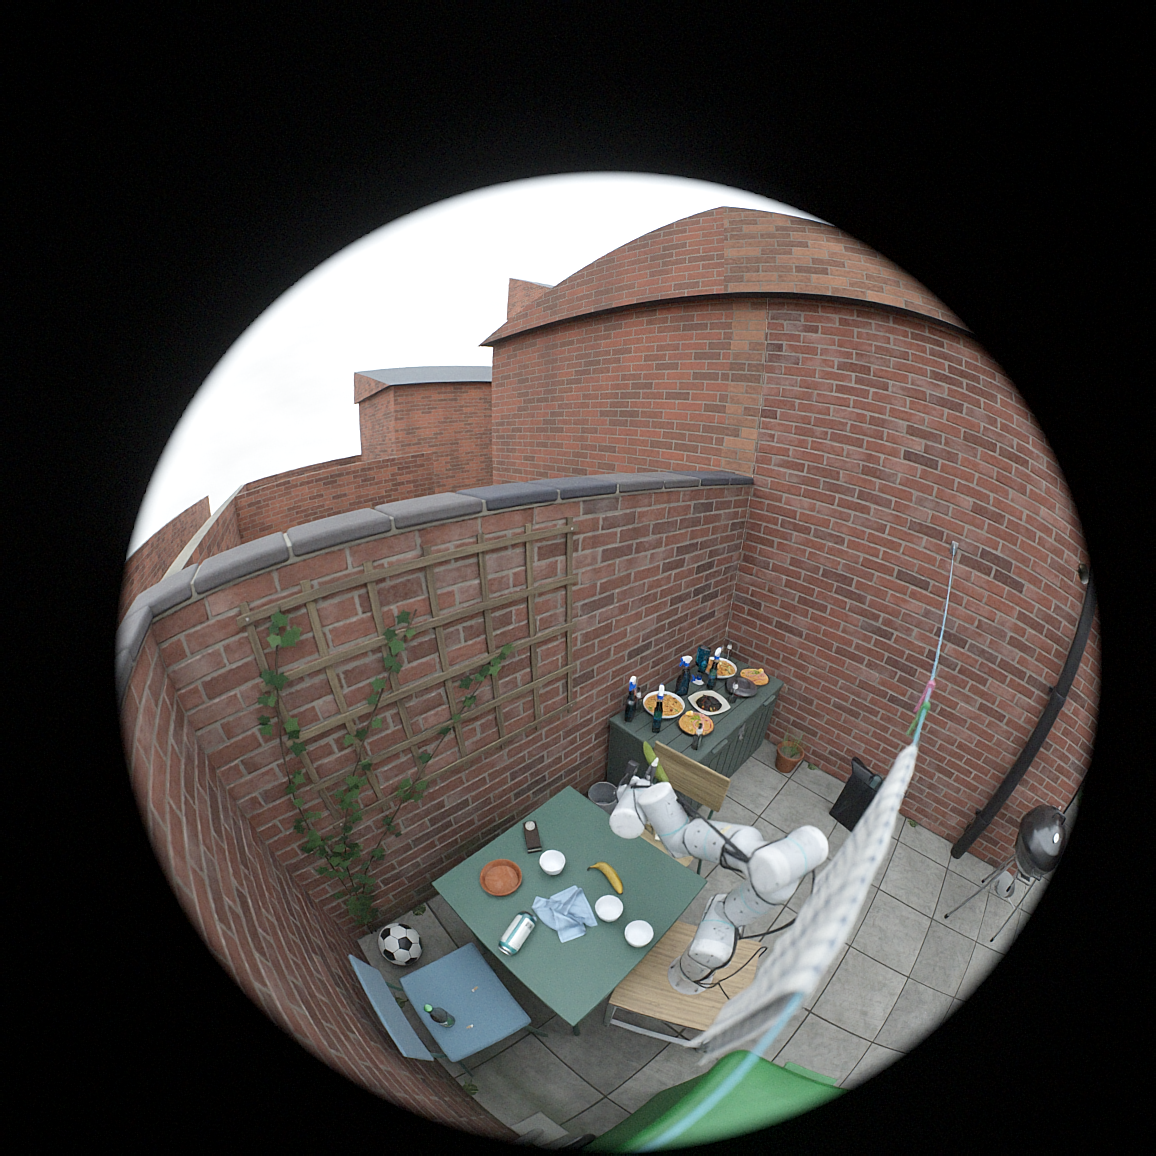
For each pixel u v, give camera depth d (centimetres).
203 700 81.1
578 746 225.5
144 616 52.7
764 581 265.3
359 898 148.0
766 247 146.5
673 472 215.3
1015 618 150.8
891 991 132.6
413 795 154.8
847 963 154.6
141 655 50.4
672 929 132.7
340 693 115.6
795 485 224.4
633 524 184.3
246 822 96.8
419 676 137.3
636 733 220.6
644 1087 109.8
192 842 49.2
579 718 215.7
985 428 126.1
